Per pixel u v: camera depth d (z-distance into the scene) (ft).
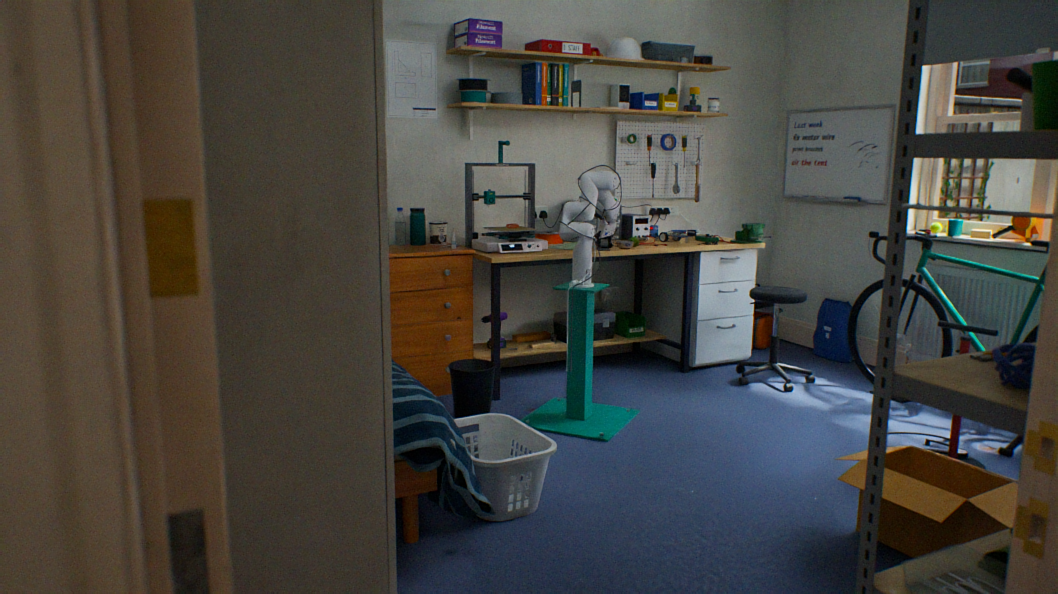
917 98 4.335
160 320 1.560
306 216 4.870
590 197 12.518
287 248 4.849
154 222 1.525
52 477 1.100
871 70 16.249
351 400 5.201
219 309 4.727
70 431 1.116
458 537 9.005
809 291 18.203
